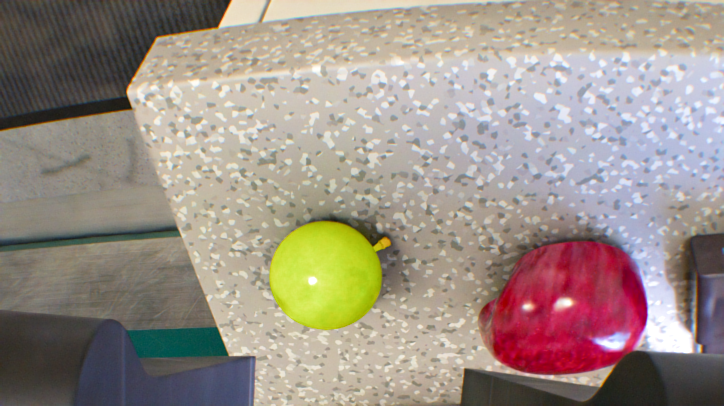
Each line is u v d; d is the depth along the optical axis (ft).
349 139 0.926
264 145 0.946
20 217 5.224
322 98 0.891
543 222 0.975
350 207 0.997
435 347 1.156
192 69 0.912
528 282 0.950
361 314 0.981
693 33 0.804
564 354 0.971
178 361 0.393
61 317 0.254
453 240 1.014
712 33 0.800
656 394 0.243
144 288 4.831
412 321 1.124
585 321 0.946
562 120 0.869
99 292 4.885
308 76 0.873
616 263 0.954
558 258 0.950
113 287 4.890
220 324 1.176
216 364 0.394
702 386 0.240
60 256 5.188
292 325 1.159
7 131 4.738
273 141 0.941
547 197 0.948
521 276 0.957
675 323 1.063
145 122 0.939
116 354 0.266
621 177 0.911
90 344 0.244
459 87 0.859
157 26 4.118
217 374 0.397
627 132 0.866
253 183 0.988
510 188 0.946
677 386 0.239
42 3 4.052
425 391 1.226
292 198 0.998
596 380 1.164
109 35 4.179
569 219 0.966
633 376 0.260
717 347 0.994
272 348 1.199
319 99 0.892
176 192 1.012
